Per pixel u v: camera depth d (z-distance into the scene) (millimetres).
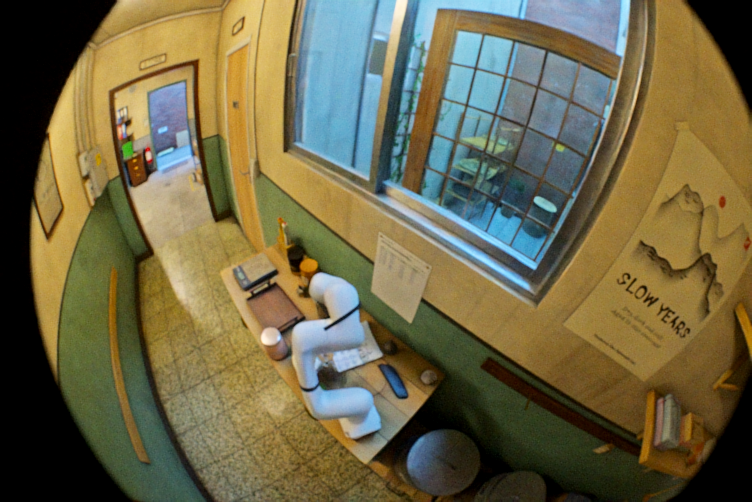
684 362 213
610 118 287
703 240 168
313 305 1015
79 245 405
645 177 245
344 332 496
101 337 440
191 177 3303
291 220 1213
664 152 198
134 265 1453
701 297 181
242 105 1221
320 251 1110
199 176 3015
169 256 1852
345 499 799
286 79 787
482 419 848
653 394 274
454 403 930
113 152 873
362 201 758
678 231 216
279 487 746
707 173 130
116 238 1096
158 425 571
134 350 813
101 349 392
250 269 1040
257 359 1421
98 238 710
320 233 1036
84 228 491
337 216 890
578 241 401
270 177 1214
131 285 1219
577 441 523
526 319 534
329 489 835
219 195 2365
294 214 1155
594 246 363
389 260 788
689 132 137
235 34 971
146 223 2103
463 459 733
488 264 576
